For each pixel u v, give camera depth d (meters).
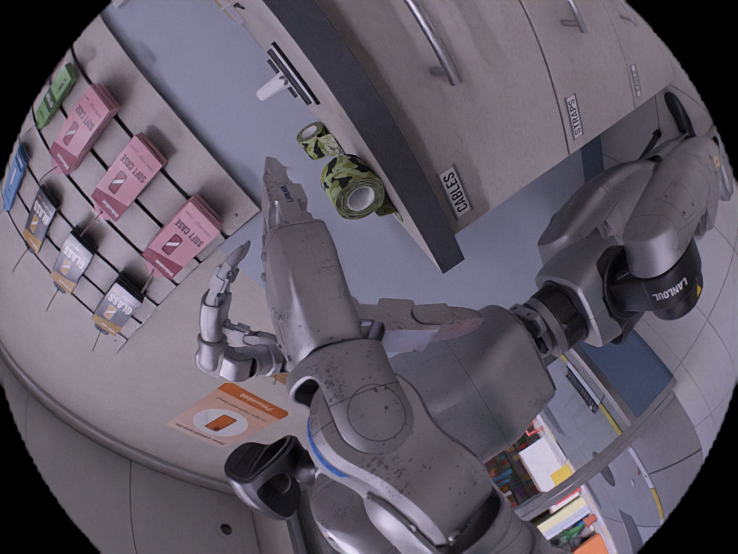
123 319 0.628
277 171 0.213
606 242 0.302
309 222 0.177
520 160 0.317
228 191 0.617
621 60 0.247
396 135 0.237
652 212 0.207
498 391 0.271
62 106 0.323
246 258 0.747
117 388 0.853
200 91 0.483
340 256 0.827
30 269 0.476
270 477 0.351
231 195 0.625
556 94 0.275
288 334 0.158
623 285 0.250
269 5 0.146
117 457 1.092
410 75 0.234
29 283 0.505
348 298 0.164
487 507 0.128
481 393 0.269
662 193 0.199
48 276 0.523
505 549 0.094
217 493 1.583
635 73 0.263
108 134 0.432
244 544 1.405
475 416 0.270
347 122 0.240
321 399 0.131
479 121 0.277
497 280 1.075
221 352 0.474
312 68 0.193
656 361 1.050
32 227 0.403
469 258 0.969
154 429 1.045
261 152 0.609
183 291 0.739
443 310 0.197
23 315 0.533
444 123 0.270
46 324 0.602
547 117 0.290
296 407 1.178
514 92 0.264
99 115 0.352
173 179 0.567
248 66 0.487
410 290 0.973
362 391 0.130
